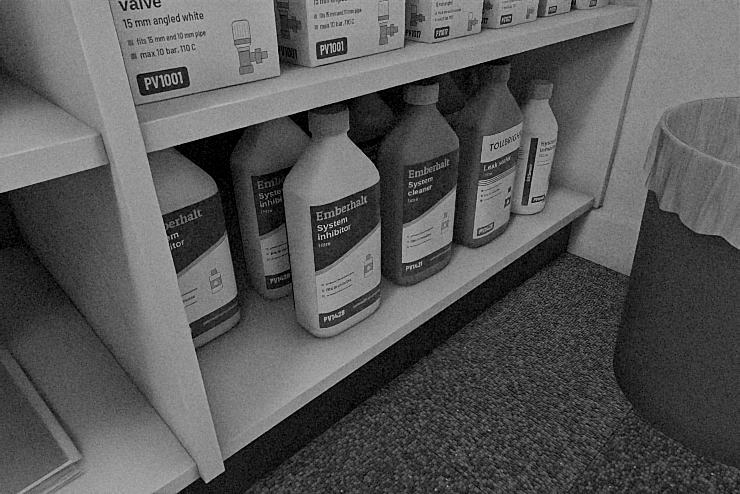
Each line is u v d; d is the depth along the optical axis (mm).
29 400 478
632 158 792
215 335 551
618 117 764
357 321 569
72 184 380
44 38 294
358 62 424
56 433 446
